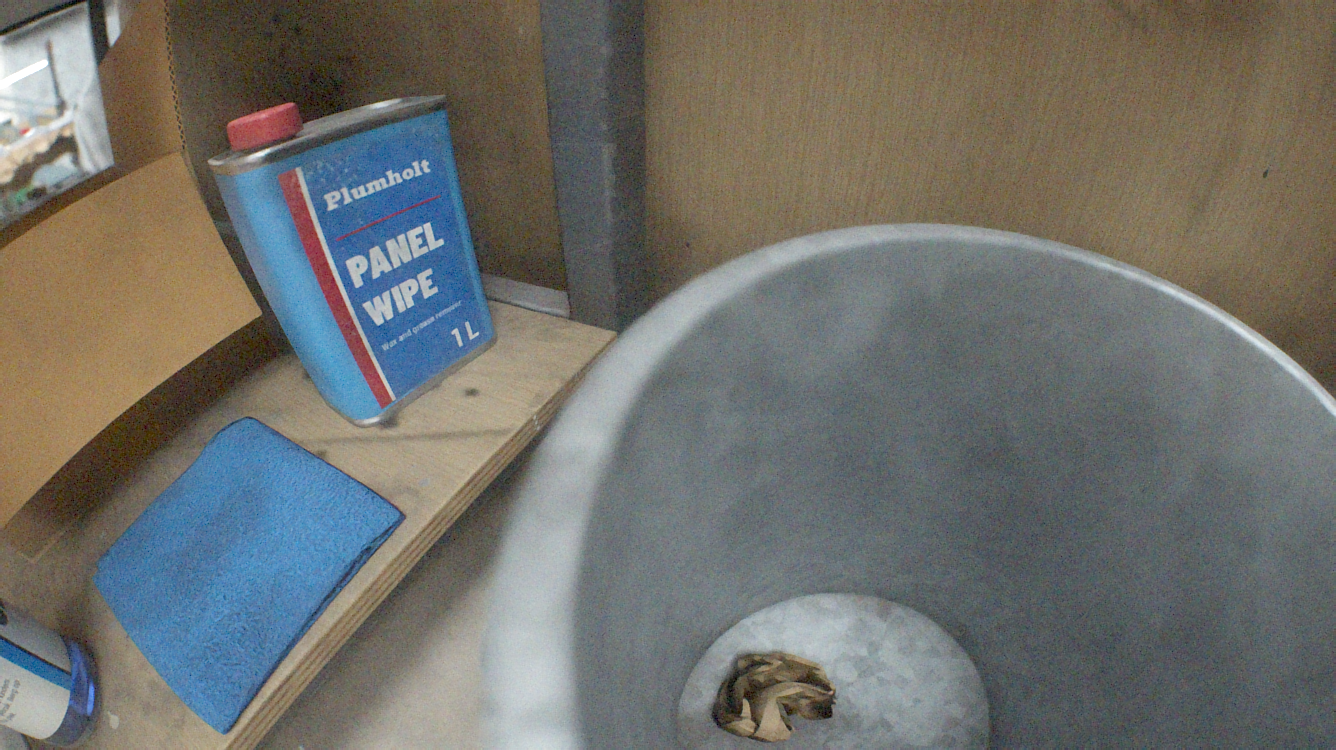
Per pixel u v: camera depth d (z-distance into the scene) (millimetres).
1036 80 187
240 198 156
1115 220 212
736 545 241
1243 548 125
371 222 206
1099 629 202
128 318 181
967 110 217
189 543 177
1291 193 133
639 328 114
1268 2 74
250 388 280
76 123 1339
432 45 314
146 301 189
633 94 239
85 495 181
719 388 146
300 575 173
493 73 316
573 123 239
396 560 197
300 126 168
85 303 157
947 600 320
